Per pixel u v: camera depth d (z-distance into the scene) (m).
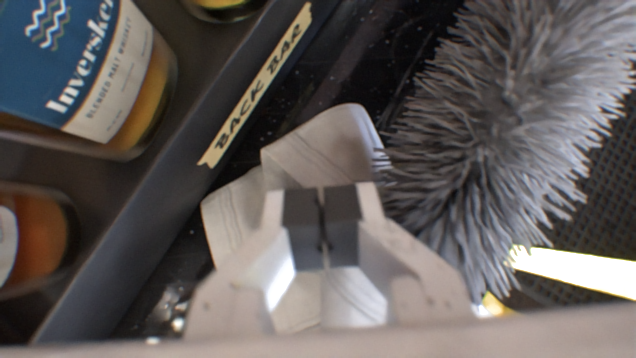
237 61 0.145
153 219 0.163
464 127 0.123
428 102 0.142
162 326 0.212
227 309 0.060
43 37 0.119
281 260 0.079
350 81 0.233
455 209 0.110
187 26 0.234
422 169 0.116
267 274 0.074
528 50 0.130
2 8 0.102
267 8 0.143
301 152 0.173
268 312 0.065
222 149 0.184
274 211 0.082
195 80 0.229
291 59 0.216
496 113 0.124
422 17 0.240
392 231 0.073
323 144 0.176
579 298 1.235
